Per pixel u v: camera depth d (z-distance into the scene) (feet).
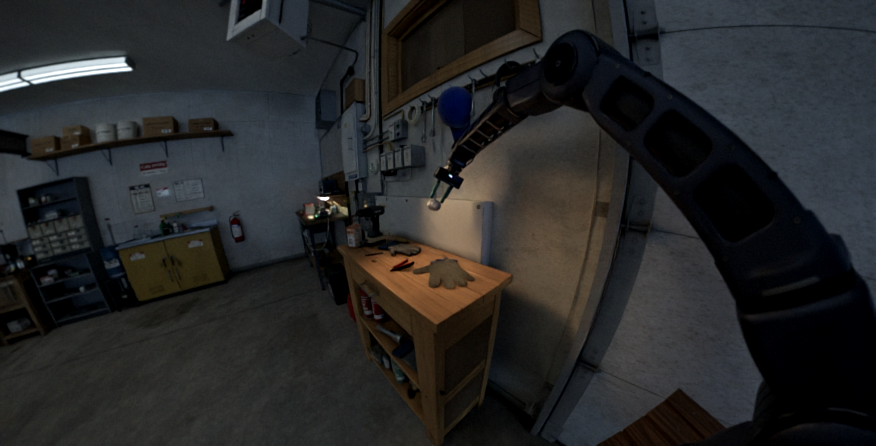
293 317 5.658
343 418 2.884
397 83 4.068
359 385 3.616
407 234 4.113
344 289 6.501
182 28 2.498
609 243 1.526
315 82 8.051
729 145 0.280
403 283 2.204
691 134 0.393
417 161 3.507
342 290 6.456
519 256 2.596
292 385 3.381
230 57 4.559
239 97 6.979
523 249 2.530
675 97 0.382
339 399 3.250
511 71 1.981
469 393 2.714
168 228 5.704
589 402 1.912
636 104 0.532
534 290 2.512
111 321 3.321
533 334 2.628
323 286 7.442
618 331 1.631
